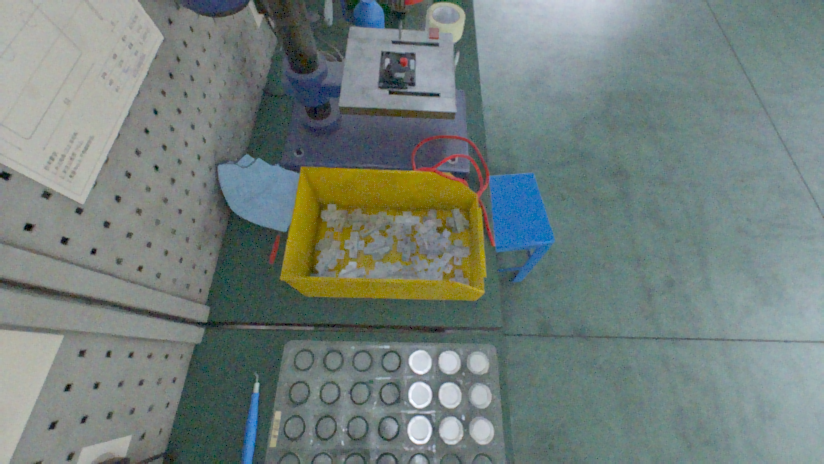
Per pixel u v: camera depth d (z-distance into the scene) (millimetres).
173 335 523
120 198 431
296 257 569
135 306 448
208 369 582
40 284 329
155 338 486
